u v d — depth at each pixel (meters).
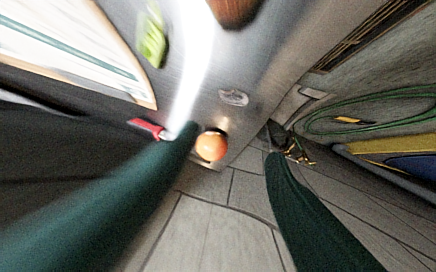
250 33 0.103
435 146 0.883
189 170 0.371
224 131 0.233
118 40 0.143
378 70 0.695
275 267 0.279
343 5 0.094
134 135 0.375
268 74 0.127
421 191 0.815
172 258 0.226
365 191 0.688
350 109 0.842
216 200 0.313
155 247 0.227
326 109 0.855
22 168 0.282
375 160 1.034
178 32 0.118
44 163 0.288
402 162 0.955
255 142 0.655
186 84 0.170
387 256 0.444
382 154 0.971
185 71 0.151
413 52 0.662
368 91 0.760
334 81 0.723
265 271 0.268
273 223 0.328
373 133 0.968
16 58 0.216
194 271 0.228
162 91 0.190
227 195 0.341
